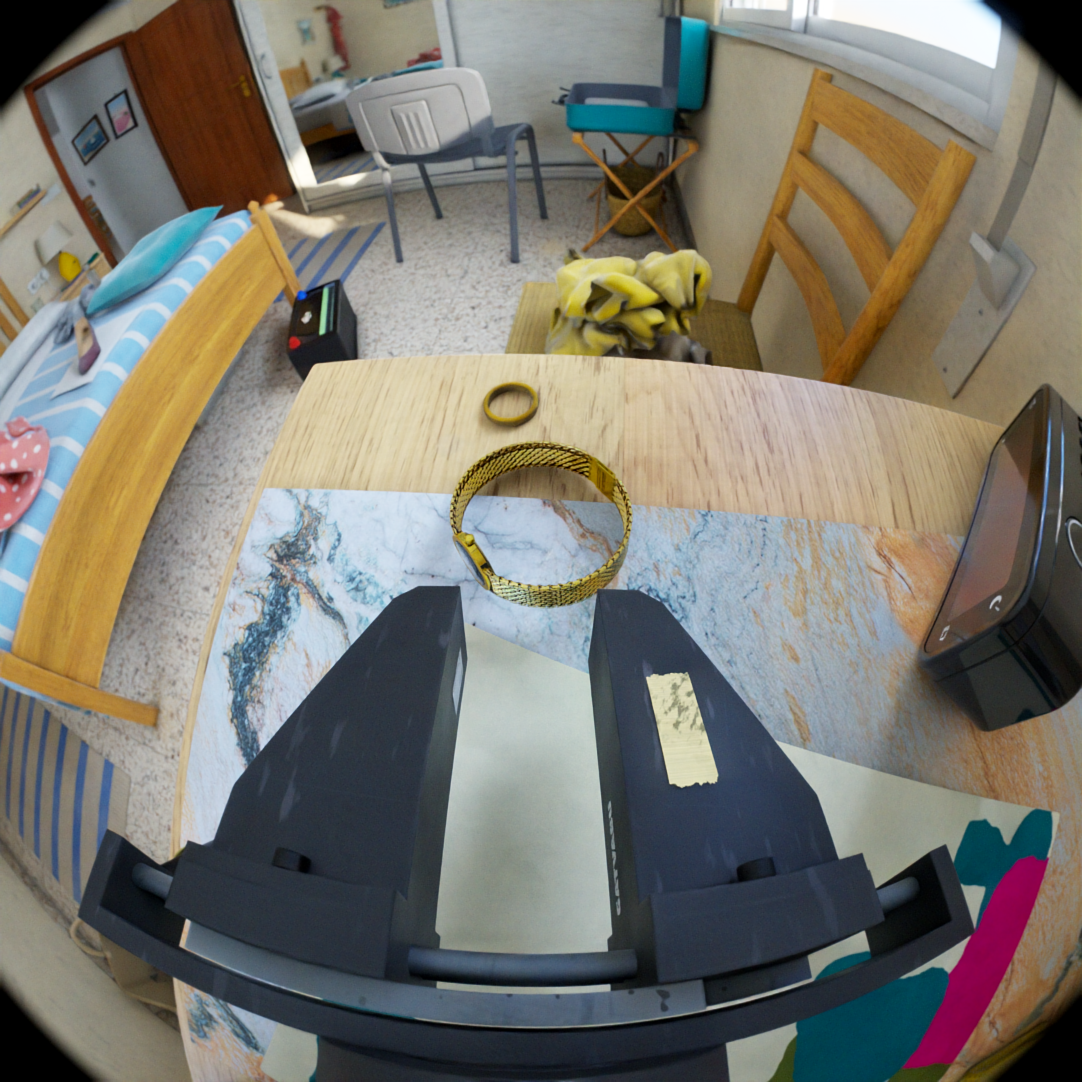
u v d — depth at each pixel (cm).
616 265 58.6
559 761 13.3
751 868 5.1
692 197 147.1
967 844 9.9
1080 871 6.9
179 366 94.1
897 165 25.6
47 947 37.0
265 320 159.6
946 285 28.2
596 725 10.4
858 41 26.8
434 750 7.8
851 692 13.3
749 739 7.6
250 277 113.0
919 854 10.3
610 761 8.4
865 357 38.1
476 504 17.4
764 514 16.7
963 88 15.3
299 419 20.6
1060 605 7.4
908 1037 6.3
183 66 113.0
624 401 19.4
